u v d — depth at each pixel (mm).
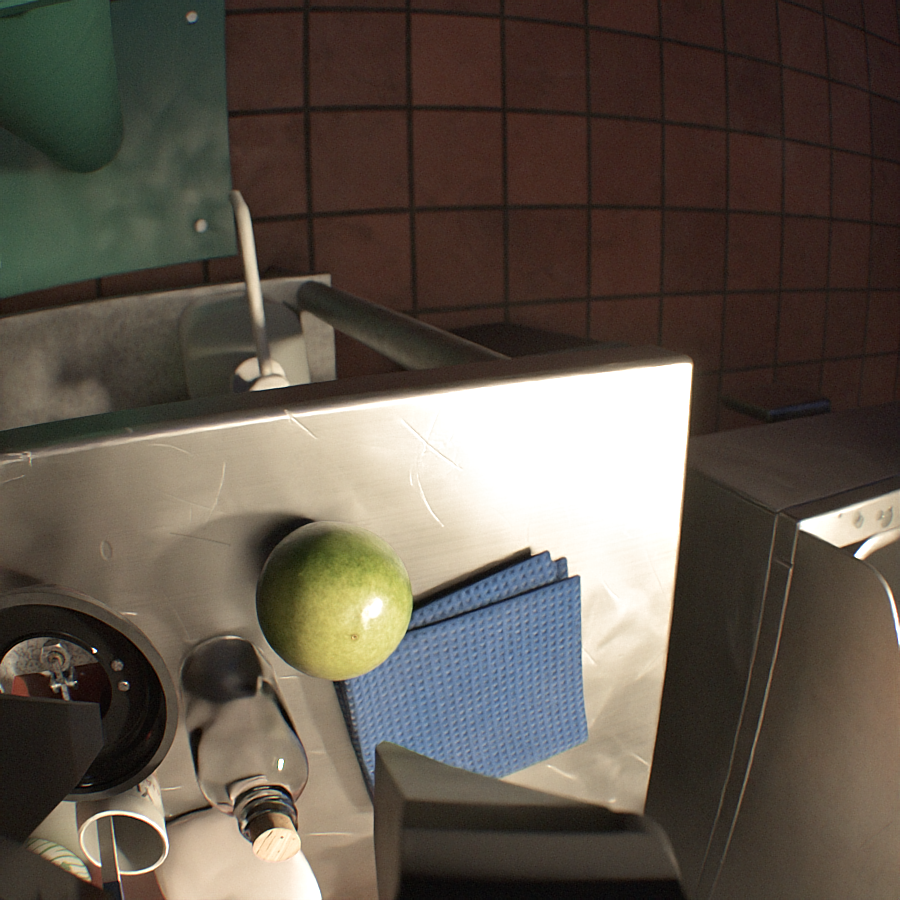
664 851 70
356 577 252
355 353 1190
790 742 460
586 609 364
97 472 253
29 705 119
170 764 298
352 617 249
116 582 267
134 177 958
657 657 396
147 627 277
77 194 930
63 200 924
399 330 566
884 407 668
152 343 817
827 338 1613
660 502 362
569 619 344
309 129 1050
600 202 1280
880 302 1662
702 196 1361
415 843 70
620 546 360
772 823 480
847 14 1376
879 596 381
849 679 407
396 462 300
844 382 1681
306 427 280
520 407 315
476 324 1258
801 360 1596
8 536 244
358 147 1088
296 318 731
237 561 285
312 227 1100
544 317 1305
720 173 1362
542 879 70
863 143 1498
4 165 866
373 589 254
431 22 1064
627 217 1310
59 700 134
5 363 748
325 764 331
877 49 1441
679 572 557
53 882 59
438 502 313
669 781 601
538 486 330
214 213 1023
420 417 298
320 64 1022
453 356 477
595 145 1242
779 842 473
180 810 307
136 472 259
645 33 1209
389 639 261
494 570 334
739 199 1398
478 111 1143
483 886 69
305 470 285
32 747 119
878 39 1434
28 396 771
